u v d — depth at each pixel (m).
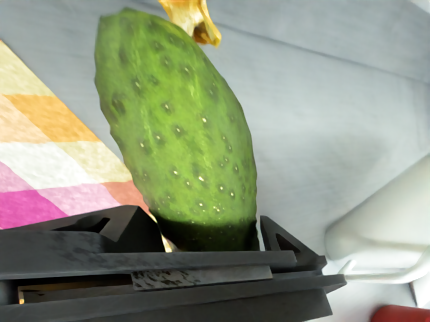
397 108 0.318
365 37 0.229
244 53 0.181
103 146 0.134
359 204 0.289
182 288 0.058
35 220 0.121
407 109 0.334
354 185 0.279
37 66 0.118
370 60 0.262
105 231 0.057
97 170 0.134
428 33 0.256
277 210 0.215
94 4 0.128
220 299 0.057
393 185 0.332
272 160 0.207
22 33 0.114
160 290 0.056
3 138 0.112
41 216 0.122
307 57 0.218
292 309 0.071
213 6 0.155
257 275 0.067
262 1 0.164
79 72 0.127
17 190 0.116
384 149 0.309
